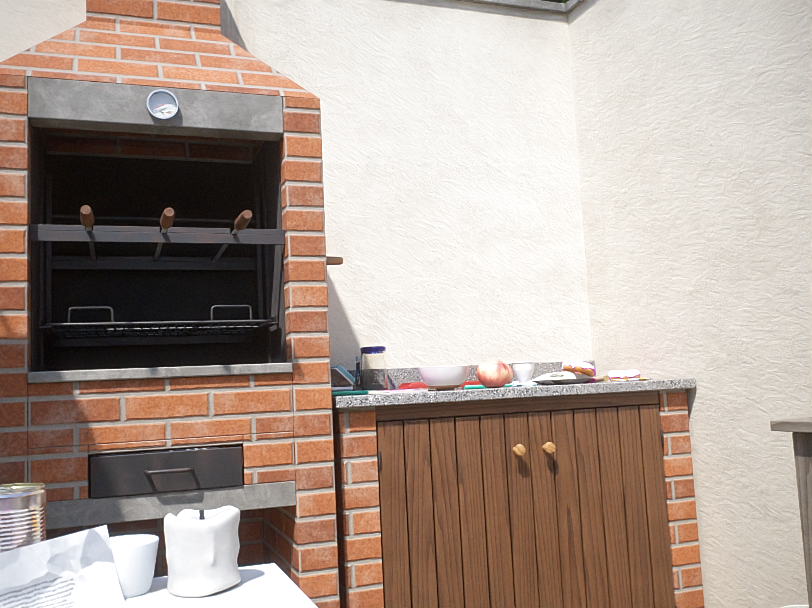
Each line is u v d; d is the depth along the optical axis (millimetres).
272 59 2679
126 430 1851
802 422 1442
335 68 2752
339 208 2699
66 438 1806
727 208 2305
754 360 2213
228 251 2472
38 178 2057
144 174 2414
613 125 2826
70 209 2332
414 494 2120
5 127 1838
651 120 2626
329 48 2753
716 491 2359
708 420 2388
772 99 2144
